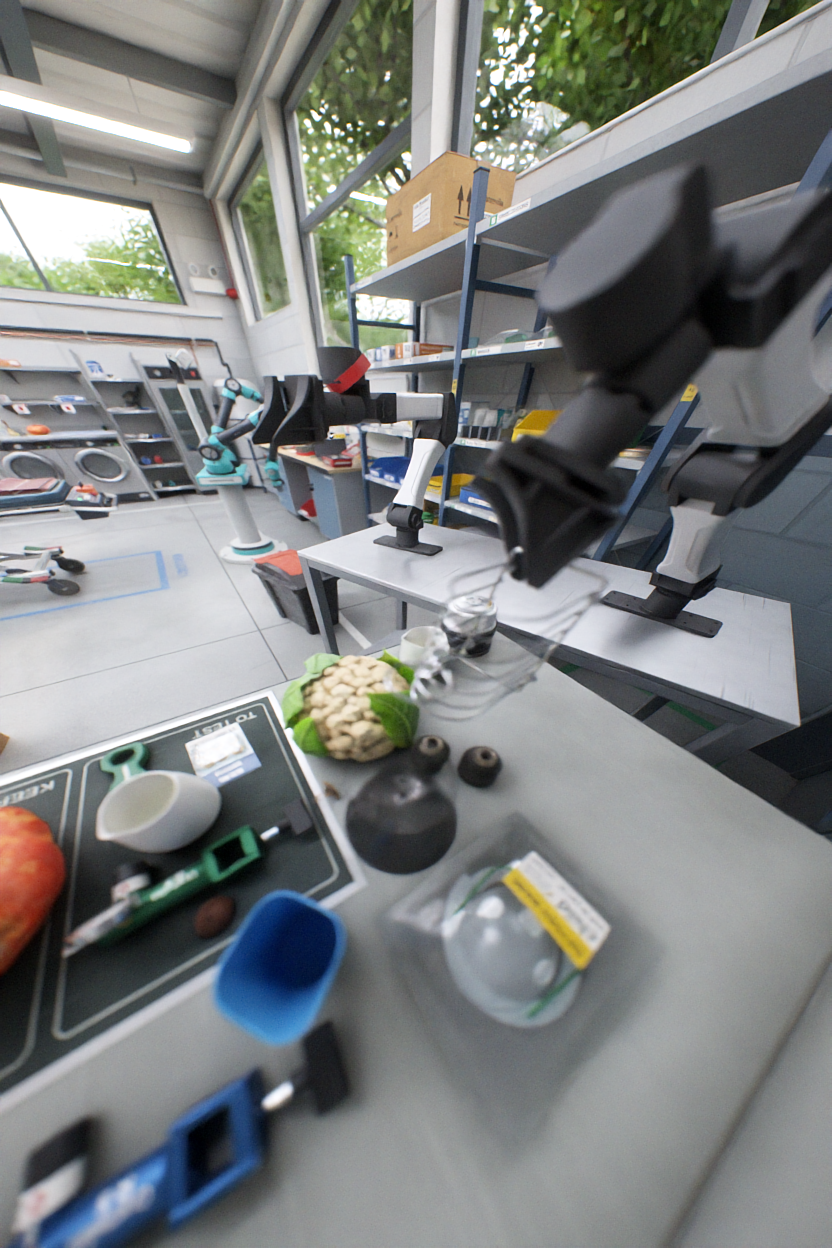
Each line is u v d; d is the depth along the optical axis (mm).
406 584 765
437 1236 173
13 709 1435
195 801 301
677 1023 232
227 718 450
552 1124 199
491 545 969
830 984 242
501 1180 185
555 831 334
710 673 520
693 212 148
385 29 3114
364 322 1674
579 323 169
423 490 846
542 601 703
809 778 1131
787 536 1037
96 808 351
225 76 2181
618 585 764
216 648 1788
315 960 255
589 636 600
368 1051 221
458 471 2082
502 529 290
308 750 358
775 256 167
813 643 1094
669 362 195
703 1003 239
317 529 3406
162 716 1406
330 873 304
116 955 259
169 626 1958
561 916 250
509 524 285
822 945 265
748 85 770
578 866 309
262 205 6702
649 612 642
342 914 280
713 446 370
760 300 174
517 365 1491
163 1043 224
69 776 381
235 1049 222
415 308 1733
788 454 321
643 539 1251
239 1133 185
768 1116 194
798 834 333
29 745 1287
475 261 1055
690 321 187
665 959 258
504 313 1438
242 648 1789
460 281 1405
